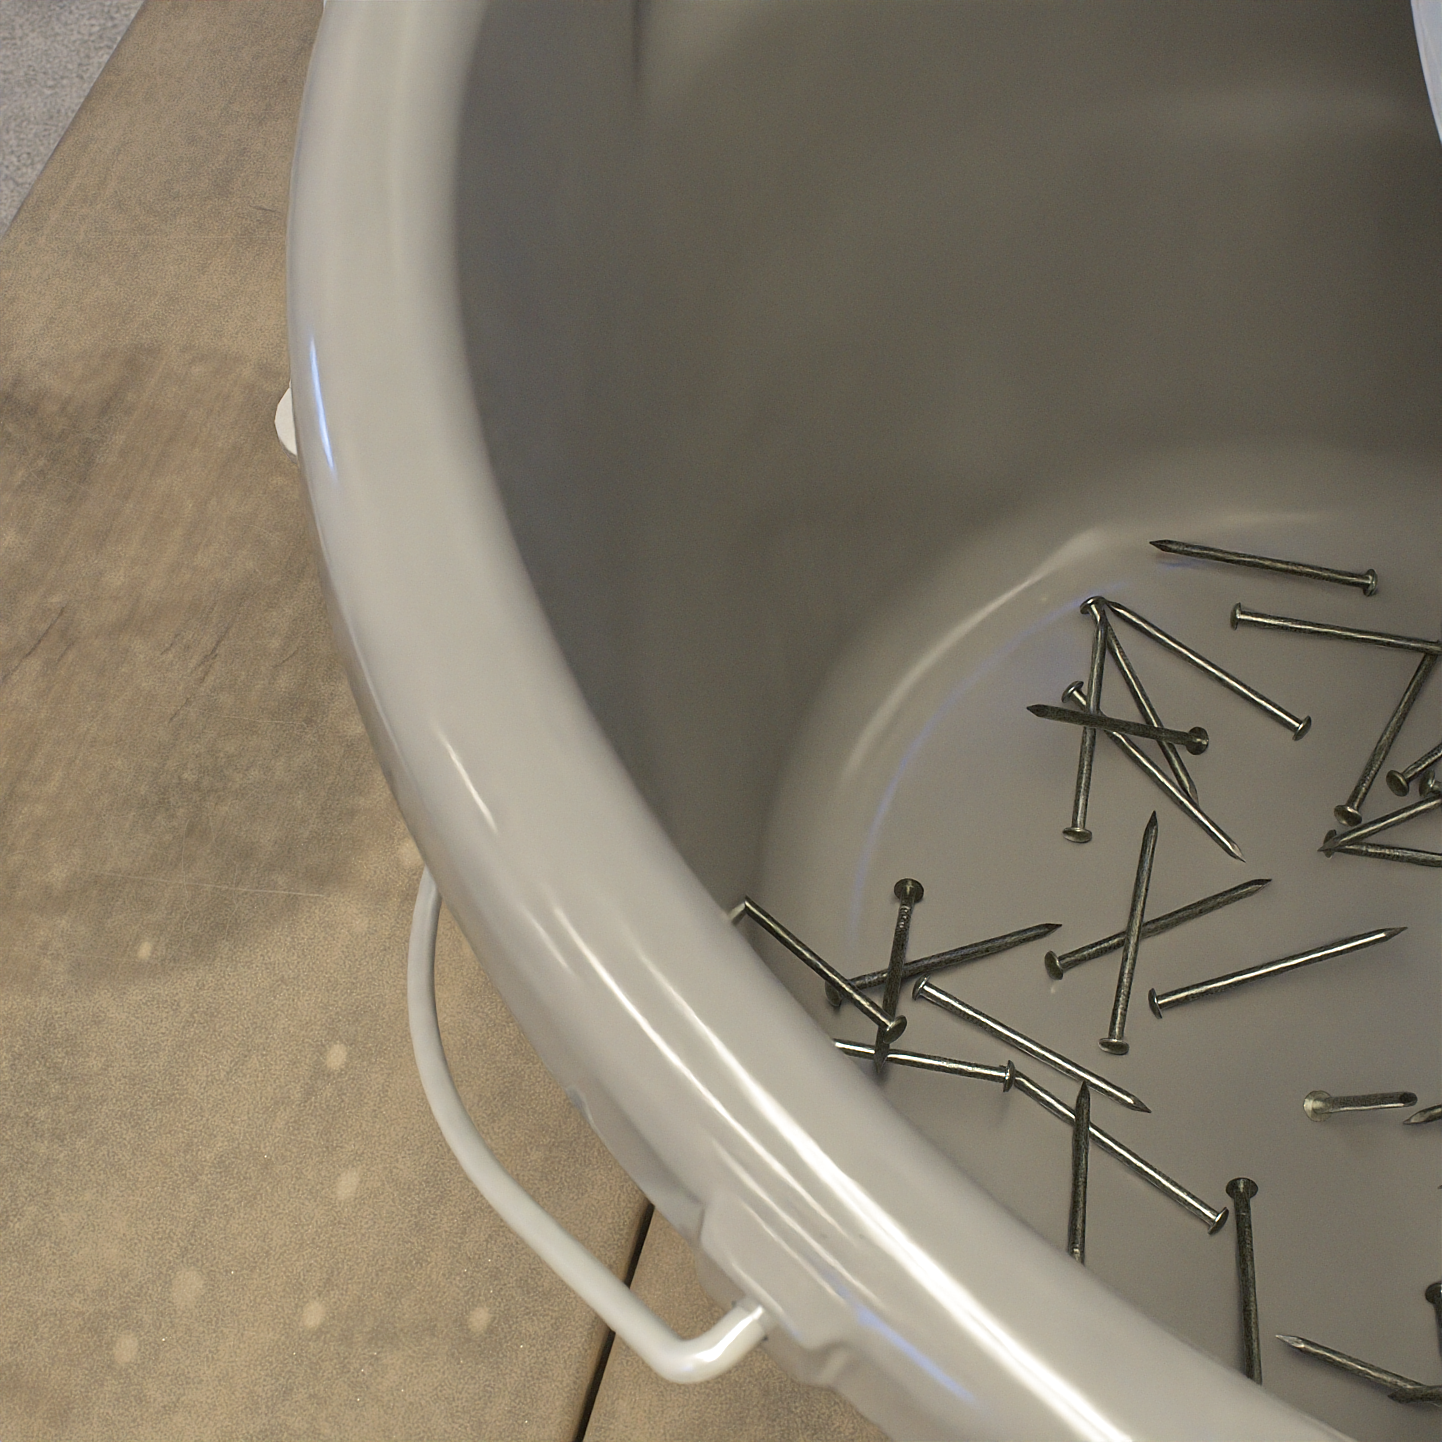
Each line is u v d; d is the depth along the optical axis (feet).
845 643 1.469
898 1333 0.542
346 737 1.534
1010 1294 0.540
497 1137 1.393
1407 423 1.531
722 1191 0.563
